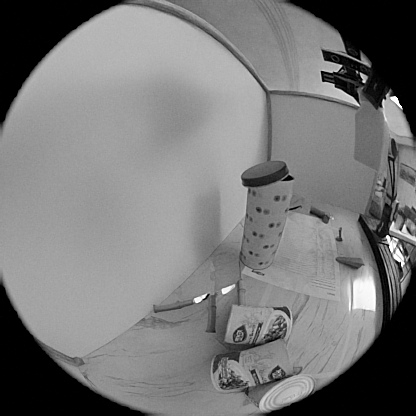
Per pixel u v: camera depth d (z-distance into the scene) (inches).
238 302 9.04
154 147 6.59
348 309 4.61
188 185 9.54
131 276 6.86
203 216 12.01
